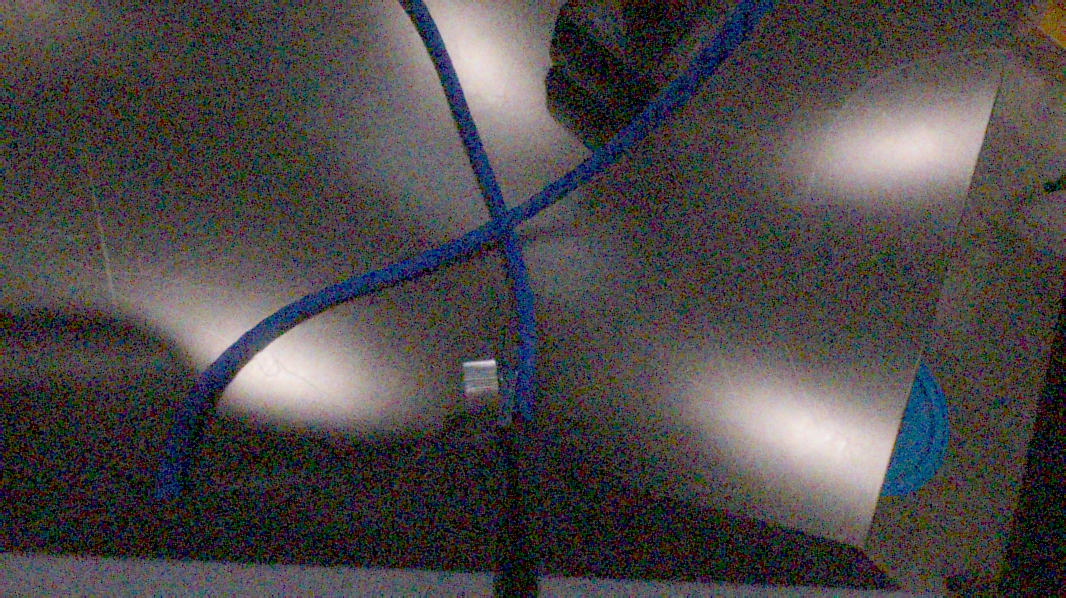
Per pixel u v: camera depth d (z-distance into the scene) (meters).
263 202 0.110
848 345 0.129
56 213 0.103
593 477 0.060
